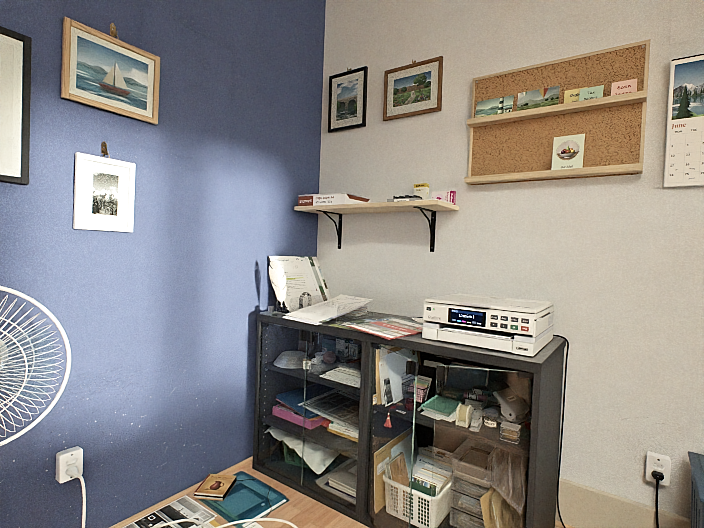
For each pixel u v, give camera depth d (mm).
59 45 1242
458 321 1357
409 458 1713
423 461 1675
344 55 2166
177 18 1546
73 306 1306
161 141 1518
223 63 1722
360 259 2107
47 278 1245
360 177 2107
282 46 1993
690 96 1324
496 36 1705
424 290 1898
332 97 2182
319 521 1522
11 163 1146
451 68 1820
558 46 1569
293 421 1841
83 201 1299
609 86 1463
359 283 2111
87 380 1350
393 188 1993
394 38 1989
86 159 1289
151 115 1466
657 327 1393
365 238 2089
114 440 1430
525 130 1628
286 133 2043
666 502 1379
